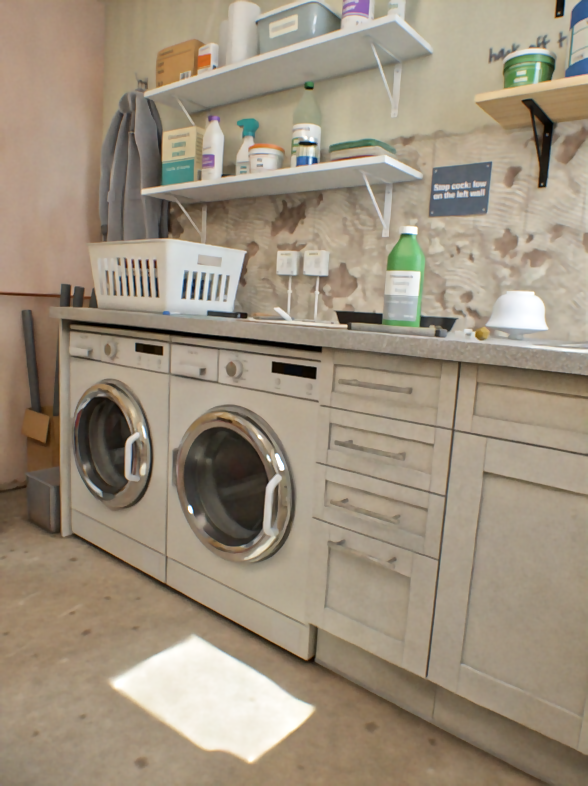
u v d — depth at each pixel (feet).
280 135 6.922
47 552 6.832
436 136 5.679
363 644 4.408
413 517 4.070
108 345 6.309
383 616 4.300
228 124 7.456
